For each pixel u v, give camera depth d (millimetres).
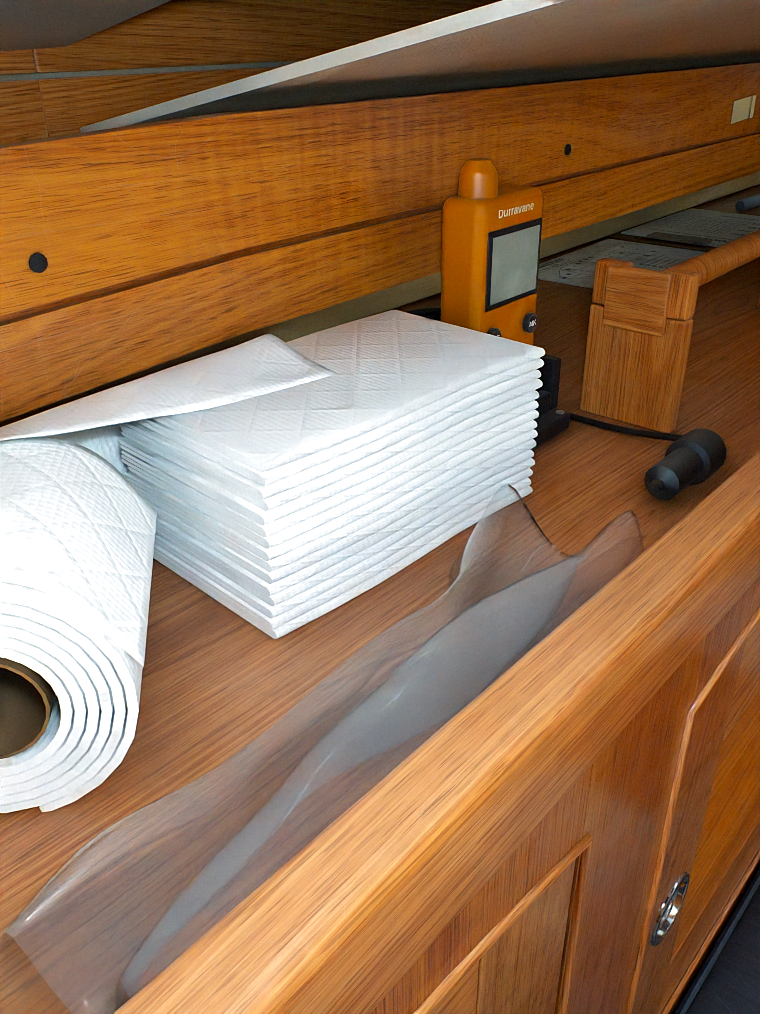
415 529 406
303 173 450
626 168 704
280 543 345
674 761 408
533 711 256
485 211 451
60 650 258
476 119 542
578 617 296
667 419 537
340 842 216
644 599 305
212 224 417
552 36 407
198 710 328
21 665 261
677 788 420
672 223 1092
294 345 444
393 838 216
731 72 795
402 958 224
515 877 291
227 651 359
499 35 369
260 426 354
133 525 326
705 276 562
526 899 303
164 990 183
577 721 268
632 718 311
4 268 348
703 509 361
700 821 500
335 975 198
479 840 238
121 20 459
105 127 509
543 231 640
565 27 381
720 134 819
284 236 454
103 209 372
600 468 502
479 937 282
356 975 207
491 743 245
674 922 538
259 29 600
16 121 498
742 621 423
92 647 259
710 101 781
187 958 189
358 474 365
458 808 226
